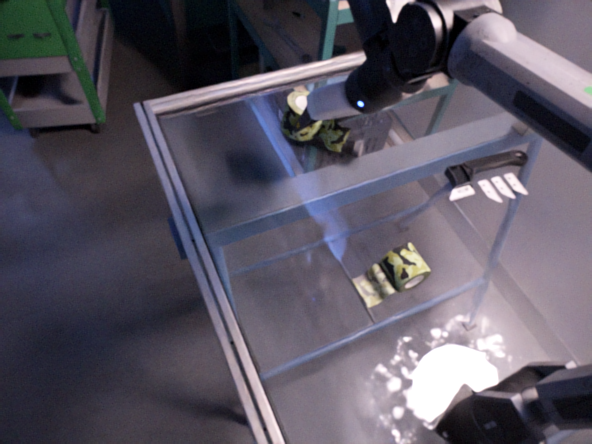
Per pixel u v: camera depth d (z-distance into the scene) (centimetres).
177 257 153.8
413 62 37.4
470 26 32.8
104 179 170.8
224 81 207.8
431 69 36.4
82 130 184.5
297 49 138.5
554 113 28.2
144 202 165.9
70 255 151.4
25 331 135.7
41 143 179.0
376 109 49.2
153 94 199.7
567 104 27.5
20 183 167.1
